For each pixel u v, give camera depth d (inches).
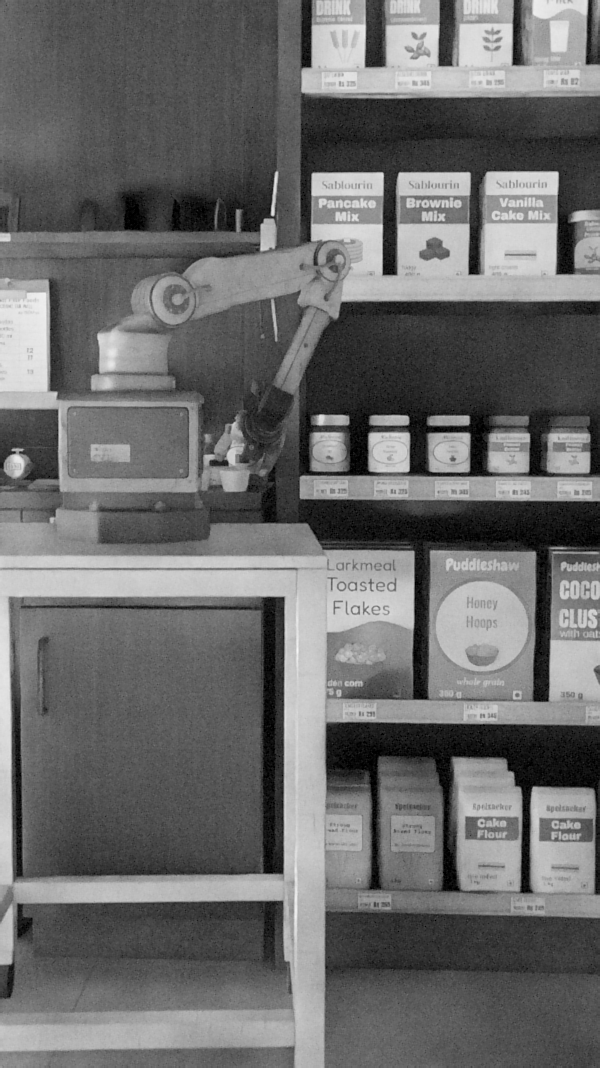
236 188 100.04
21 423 102.32
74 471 68.84
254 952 90.75
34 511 85.99
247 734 86.67
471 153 98.55
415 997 85.28
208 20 99.05
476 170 98.65
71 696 86.97
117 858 87.79
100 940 91.16
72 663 86.77
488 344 99.72
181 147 99.95
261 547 66.79
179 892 84.24
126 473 68.96
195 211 100.32
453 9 88.80
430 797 88.54
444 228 84.85
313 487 86.14
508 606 86.69
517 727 102.19
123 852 87.74
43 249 96.19
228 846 87.39
